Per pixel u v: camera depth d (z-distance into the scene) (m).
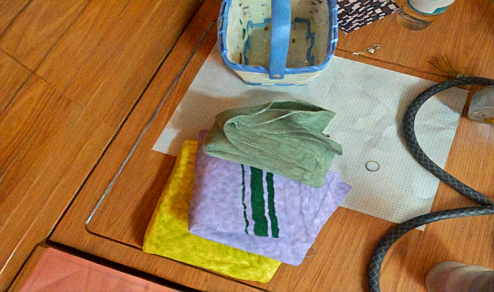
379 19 0.638
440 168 0.534
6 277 0.468
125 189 0.540
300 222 0.469
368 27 0.633
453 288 0.441
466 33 0.628
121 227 0.522
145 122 0.575
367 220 0.524
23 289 0.476
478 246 0.512
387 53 0.615
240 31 0.567
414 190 0.538
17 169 0.392
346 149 0.559
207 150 0.490
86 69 0.426
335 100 0.587
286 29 0.369
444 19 0.638
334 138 0.565
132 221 0.525
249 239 0.466
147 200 0.535
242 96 0.589
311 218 0.495
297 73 0.491
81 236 0.518
